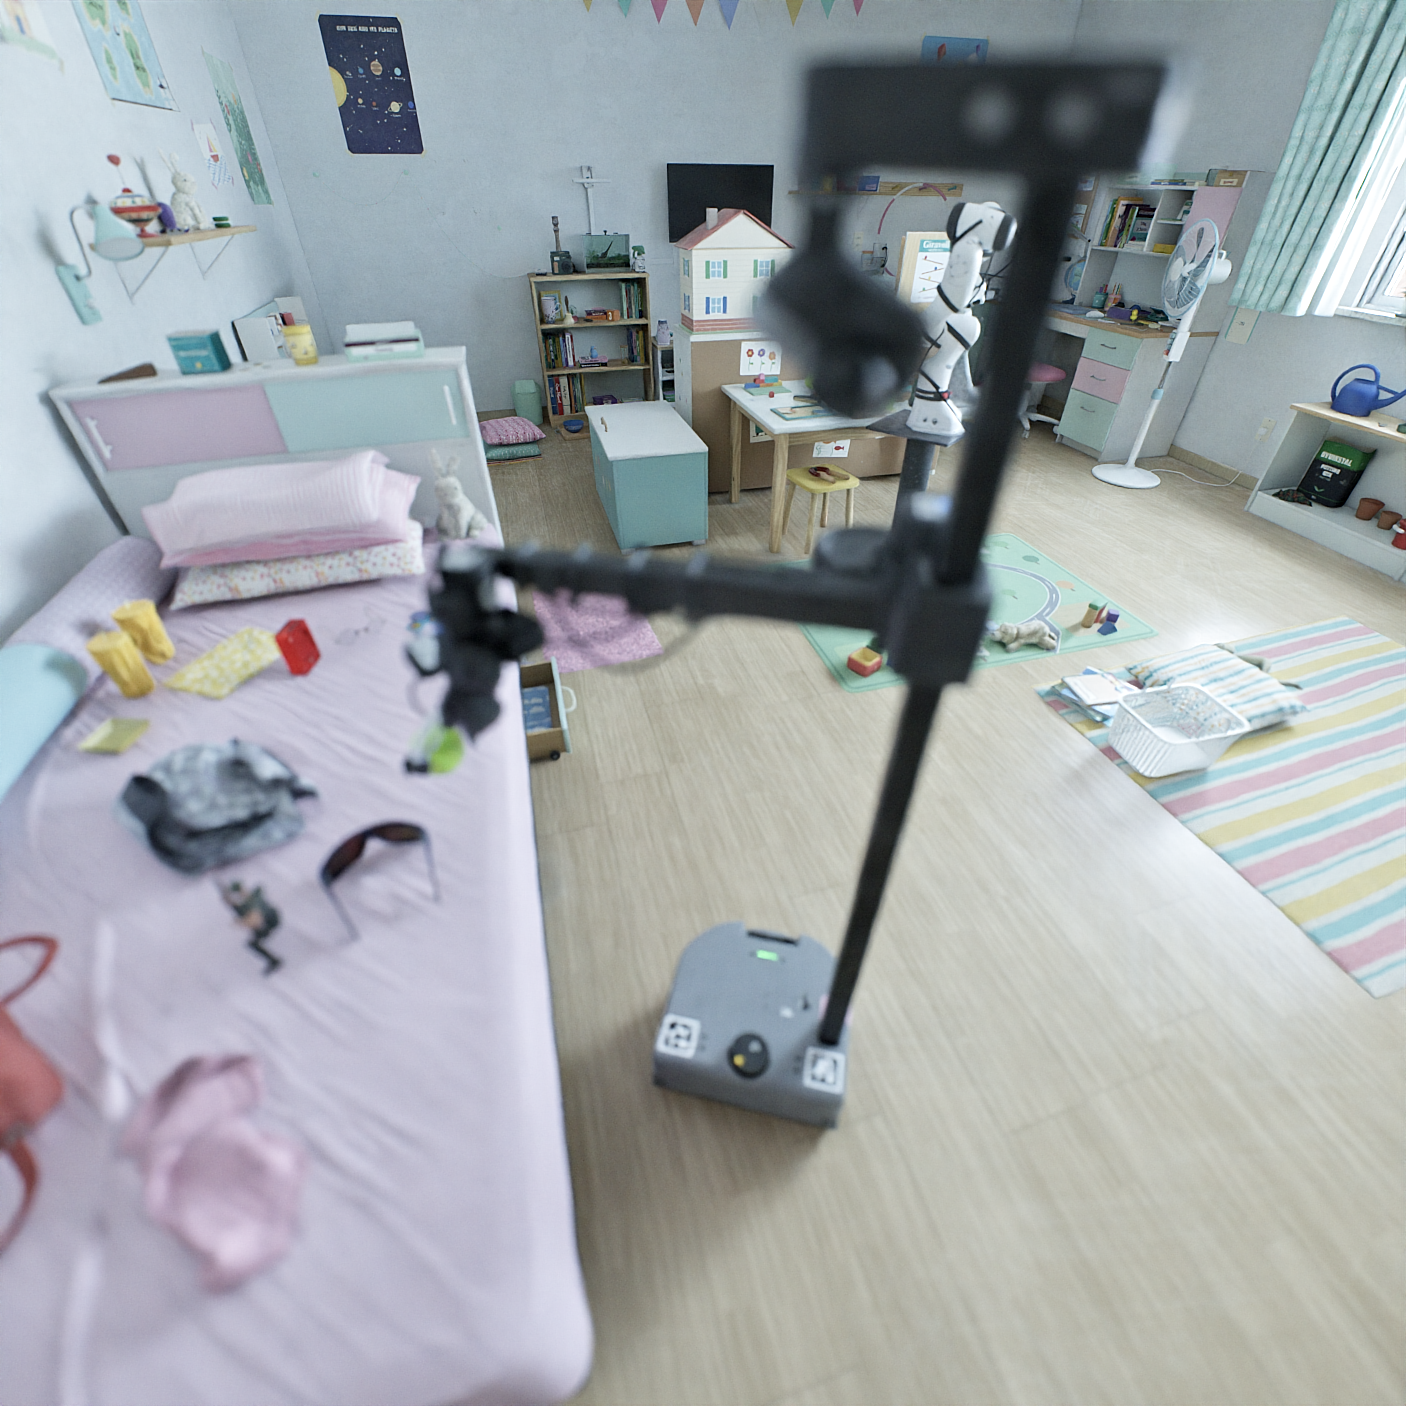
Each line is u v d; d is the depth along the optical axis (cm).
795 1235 103.6
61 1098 67.3
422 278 403.0
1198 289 301.5
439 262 400.4
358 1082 71.1
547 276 396.2
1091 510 339.6
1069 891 155.4
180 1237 58.4
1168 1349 91.7
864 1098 119.9
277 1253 58.1
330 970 81.5
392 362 162.7
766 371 316.1
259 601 154.5
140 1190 62.5
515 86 359.5
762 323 39.0
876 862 79.5
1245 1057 124.6
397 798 104.5
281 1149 65.4
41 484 142.8
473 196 385.1
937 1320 95.1
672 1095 120.4
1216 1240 101.9
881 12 382.9
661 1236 103.5
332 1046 74.2
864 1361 91.6
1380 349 296.7
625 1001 134.5
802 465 352.4
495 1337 55.0
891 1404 88.0
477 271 409.0
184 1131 64.7
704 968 123.7
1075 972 139.2
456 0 331.3
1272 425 349.4
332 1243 59.7
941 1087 121.3
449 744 89.7
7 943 83.2
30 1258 57.6
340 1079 71.3
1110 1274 99.0
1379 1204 104.8
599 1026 130.4
